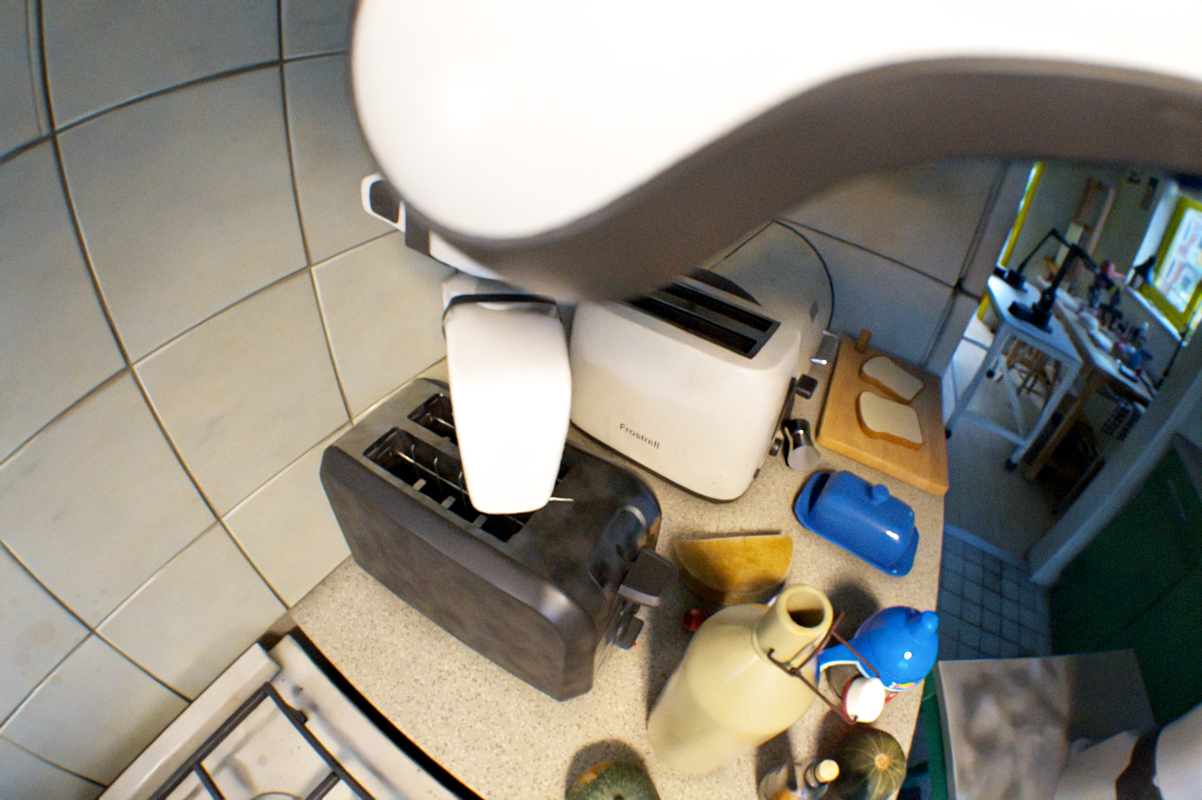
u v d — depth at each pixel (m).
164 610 0.259
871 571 0.510
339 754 0.311
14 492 0.133
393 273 0.378
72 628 0.178
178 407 0.242
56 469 0.162
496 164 0.063
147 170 0.165
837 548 0.534
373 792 0.294
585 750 0.349
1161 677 0.625
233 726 0.274
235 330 0.266
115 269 0.171
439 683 0.377
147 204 0.174
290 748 0.302
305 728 0.291
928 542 0.547
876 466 0.640
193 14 0.138
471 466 0.202
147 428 0.222
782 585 0.492
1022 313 1.746
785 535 0.507
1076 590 1.233
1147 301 1.783
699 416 0.503
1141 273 1.414
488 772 0.323
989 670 0.422
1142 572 0.898
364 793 0.264
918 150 0.050
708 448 0.519
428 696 0.365
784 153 0.055
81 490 0.182
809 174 0.058
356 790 0.264
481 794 0.308
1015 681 0.406
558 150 0.060
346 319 0.353
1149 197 1.738
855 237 0.856
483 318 0.223
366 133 0.074
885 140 0.050
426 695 0.366
